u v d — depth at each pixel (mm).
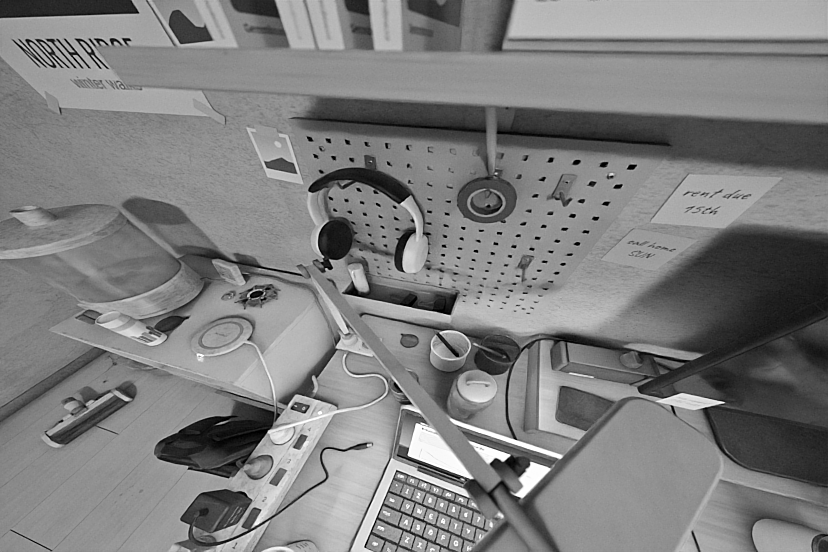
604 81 84
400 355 626
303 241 529
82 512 869
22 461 973
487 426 509
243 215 508
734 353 264
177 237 654
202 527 326
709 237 310
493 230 365
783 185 250
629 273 385
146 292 481
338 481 440
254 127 343
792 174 242
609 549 133
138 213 605
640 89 84
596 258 378
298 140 326
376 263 503
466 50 228
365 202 382
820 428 337
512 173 292
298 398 507
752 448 397
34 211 375
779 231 285
